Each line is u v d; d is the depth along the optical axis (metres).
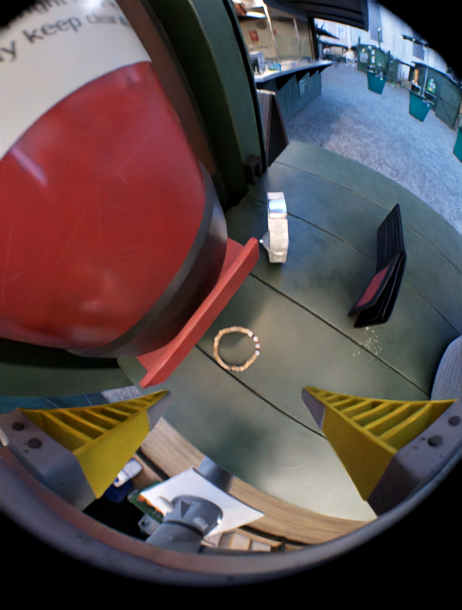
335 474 0.088
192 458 0.770
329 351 0.177
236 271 0.078
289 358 0.192
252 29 1.313
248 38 1.607
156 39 0.078
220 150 0.262
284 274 0.236
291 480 0.109
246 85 0.160
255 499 0.491
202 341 0.236
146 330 0.064
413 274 0.157
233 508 0.138
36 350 0.147
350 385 0.148
